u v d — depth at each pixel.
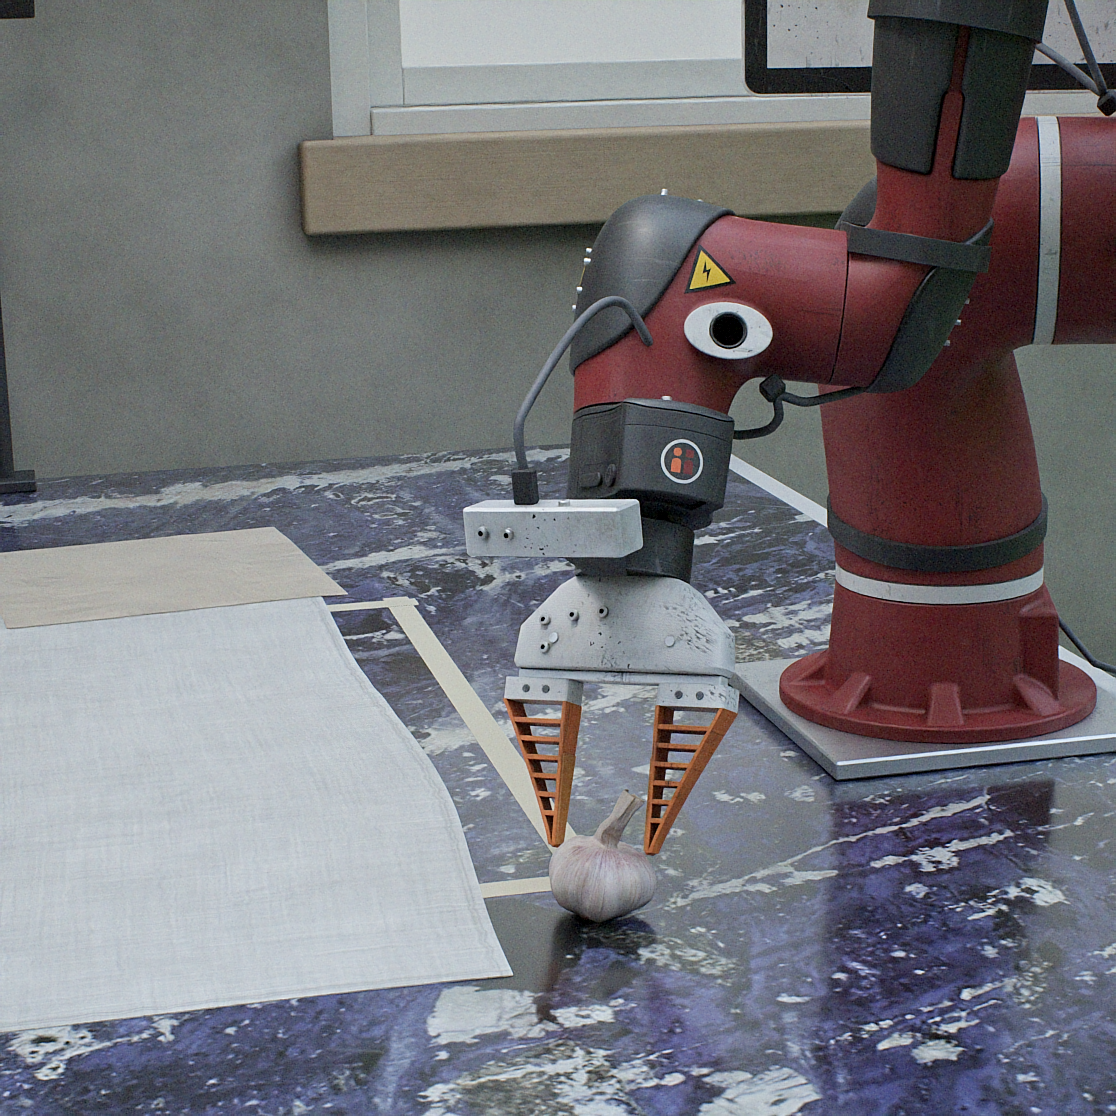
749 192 2.597
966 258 1.198
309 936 1.173
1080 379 2.784
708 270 1.206
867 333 1.211
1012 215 1.297
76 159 2.463
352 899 1.221
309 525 2.127
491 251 2.587
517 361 2.623
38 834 1.327
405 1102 0.994
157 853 1.294
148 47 2.453
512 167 2.530
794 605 1.805
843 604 1.485
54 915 1.208
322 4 2.483
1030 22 1.155
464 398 2.620
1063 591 2.845
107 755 1.470
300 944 1.164
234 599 1.852
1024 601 1.455
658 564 1.194
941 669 1.443
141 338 2.523
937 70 1.159
